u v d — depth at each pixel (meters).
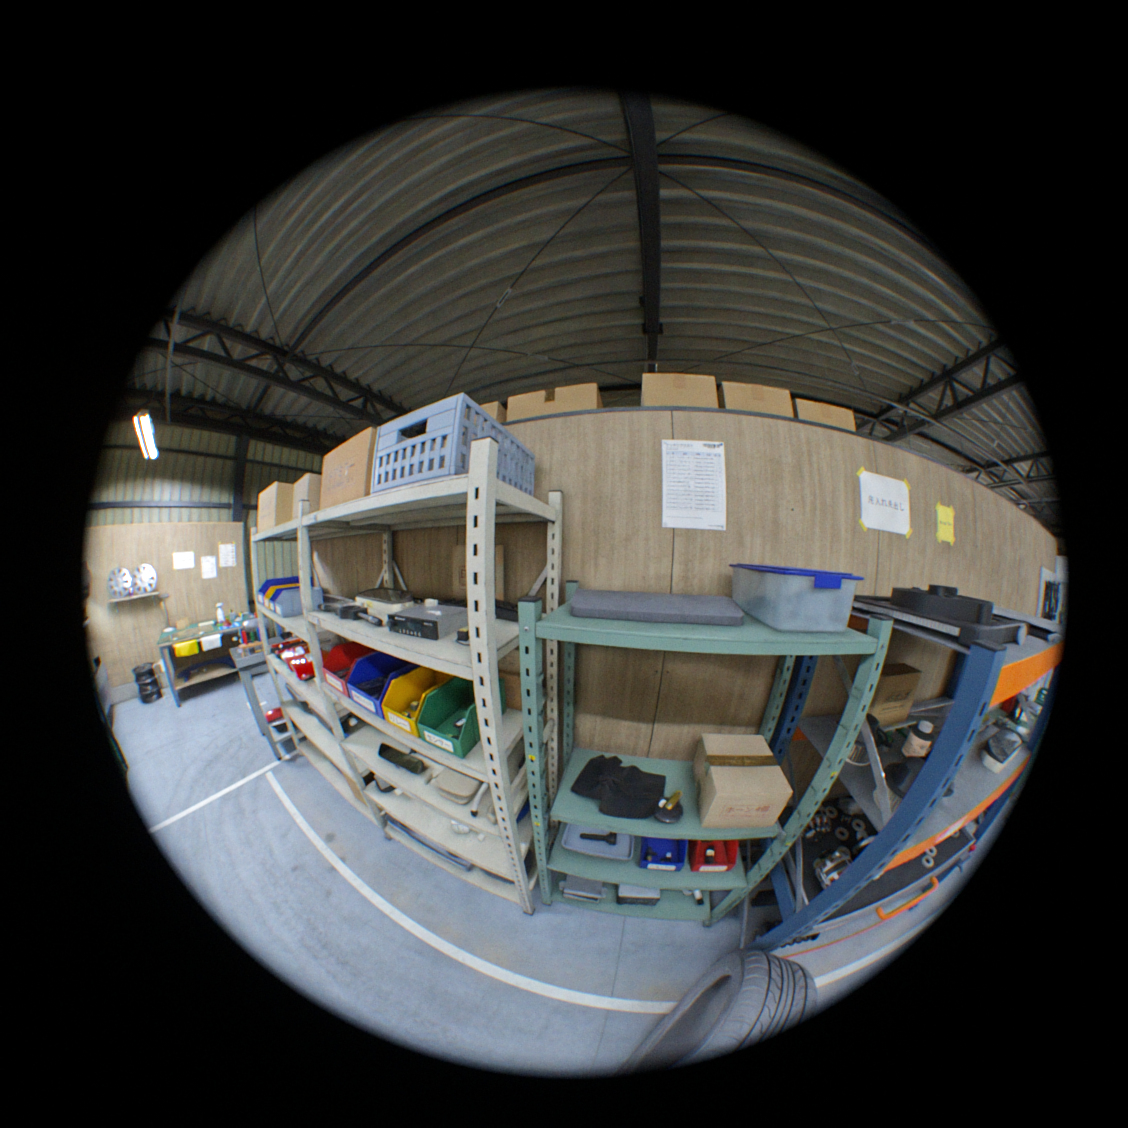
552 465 0.825
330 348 1.409
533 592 0.876
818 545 0.622
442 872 0.720
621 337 1.911
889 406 1.482
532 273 1.210
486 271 1.122
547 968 0.343
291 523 0.647
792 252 0.567
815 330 1.164
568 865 0.582
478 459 0.393
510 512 0.822
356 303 1.036
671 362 1.721
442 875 0.704
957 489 0.352
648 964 0.341
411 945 0.316
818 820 0.453
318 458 2.979
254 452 1.871
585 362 2.366
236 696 1.288
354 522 0.790
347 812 0.863
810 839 0.449
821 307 0.921
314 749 1.127
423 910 0.498
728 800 0.461
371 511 0.656
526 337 1.926
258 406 1.488
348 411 2.092
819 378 1.334
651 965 0.334
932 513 0.433
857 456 0.533
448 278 1.119
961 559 0.380
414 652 0.485
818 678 0.653
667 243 0.837
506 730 0.646
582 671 0.878
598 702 0.876
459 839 0.668
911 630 0.281
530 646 0.482
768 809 0.429
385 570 1.055
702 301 1.305
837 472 0.569
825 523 0.606
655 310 1.200
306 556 0.645
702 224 0.645
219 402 1.041
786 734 0.645
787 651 0.358
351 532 1.128
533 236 0.845
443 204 0.491
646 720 0.836
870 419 1.831
